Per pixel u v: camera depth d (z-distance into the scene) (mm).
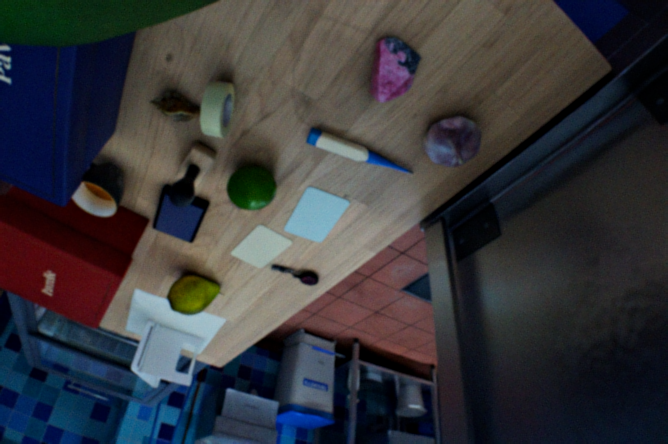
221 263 628
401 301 2357
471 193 460
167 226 544
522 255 385
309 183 474
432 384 2941
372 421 3057
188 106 395
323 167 453
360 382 2997
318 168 454
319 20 324
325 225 529
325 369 2660
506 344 351
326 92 378
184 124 422
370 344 2879
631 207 295
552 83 342
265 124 414
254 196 426
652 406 212
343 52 345
